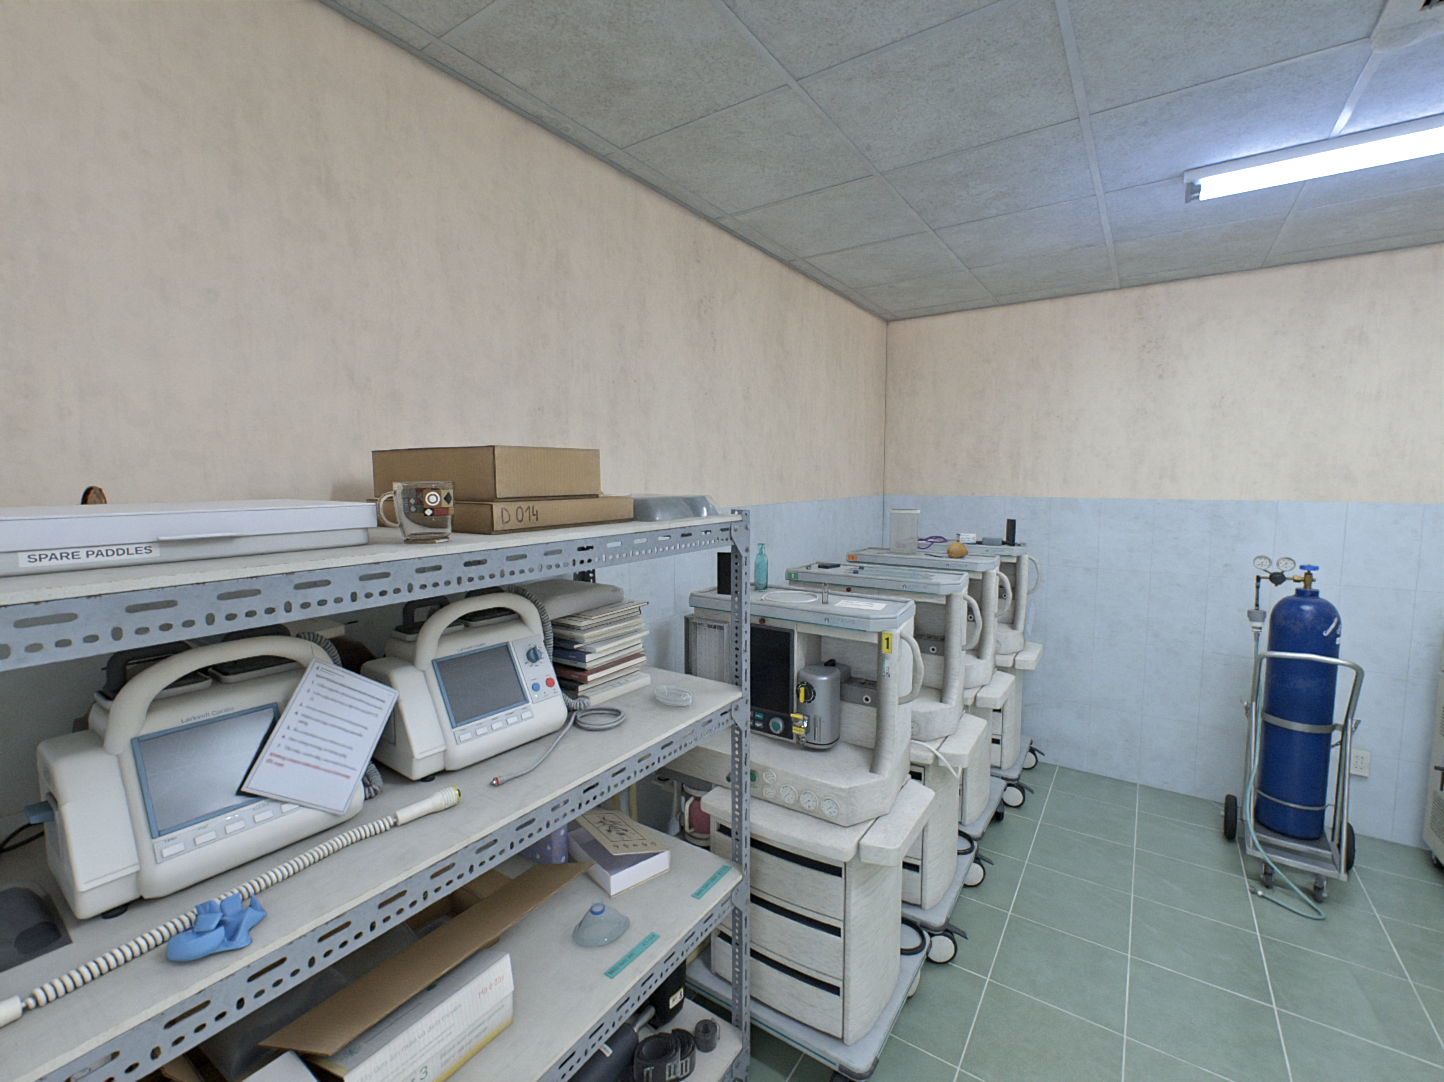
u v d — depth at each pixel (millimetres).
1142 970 2239
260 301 1275
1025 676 3863
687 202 2330
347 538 908
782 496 3107
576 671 1531
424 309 1557
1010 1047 1941
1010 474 3820
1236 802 3008
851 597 2082
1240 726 3302
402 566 866
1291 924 2467
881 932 1811
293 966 778
